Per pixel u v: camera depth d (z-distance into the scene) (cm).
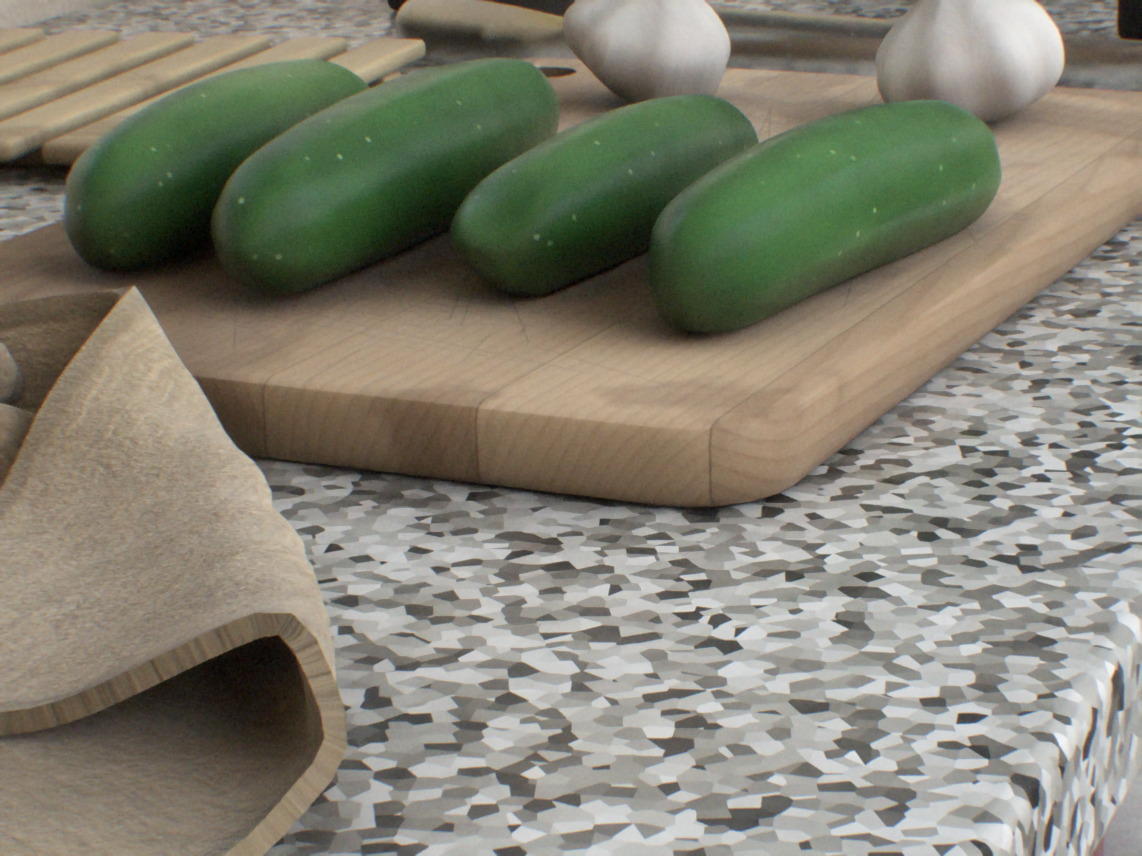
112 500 51.1
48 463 52.5
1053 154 74.3
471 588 49.6
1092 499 53.3
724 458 52.9
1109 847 127.9
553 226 60.1
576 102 82.4
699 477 52.9
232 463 51.3
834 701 44.5
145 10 110.9
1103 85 90.2
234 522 48.2
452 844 39.9
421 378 55.9
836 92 83.0
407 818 40.8
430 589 49.6
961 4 76.6
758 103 81.7
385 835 40.3
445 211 64.8
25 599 47.4
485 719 44.1
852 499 53.6
